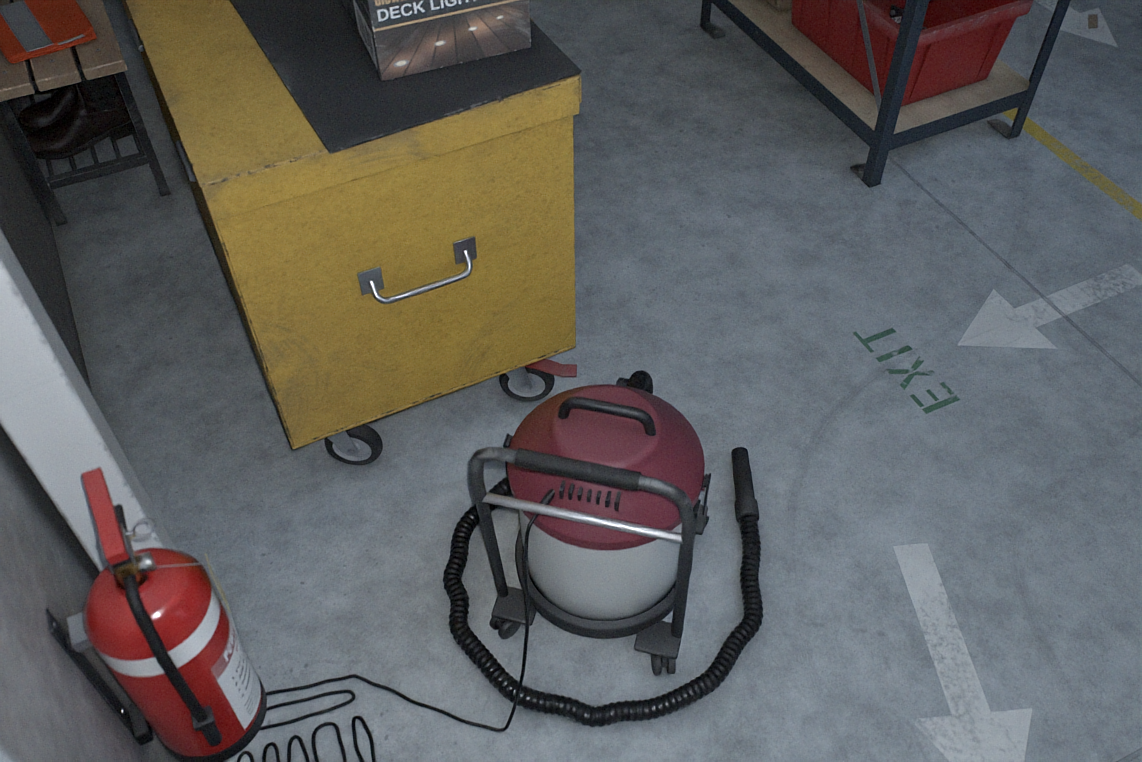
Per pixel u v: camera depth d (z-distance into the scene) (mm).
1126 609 2023
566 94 1682
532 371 2298
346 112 1610
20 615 1236
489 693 1935
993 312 2538
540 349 2102
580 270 2660
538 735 1882
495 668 1929
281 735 1891
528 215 1836
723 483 2229
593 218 2788
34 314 1303
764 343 2486
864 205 2801
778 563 2101
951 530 2144
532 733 1885
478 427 2338
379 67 1642
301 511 2202
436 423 2348
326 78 1670
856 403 2363
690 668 1960
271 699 1936
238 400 2402
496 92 1637
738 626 1977
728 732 1880
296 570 2110
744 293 2596
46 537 1496
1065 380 2396
